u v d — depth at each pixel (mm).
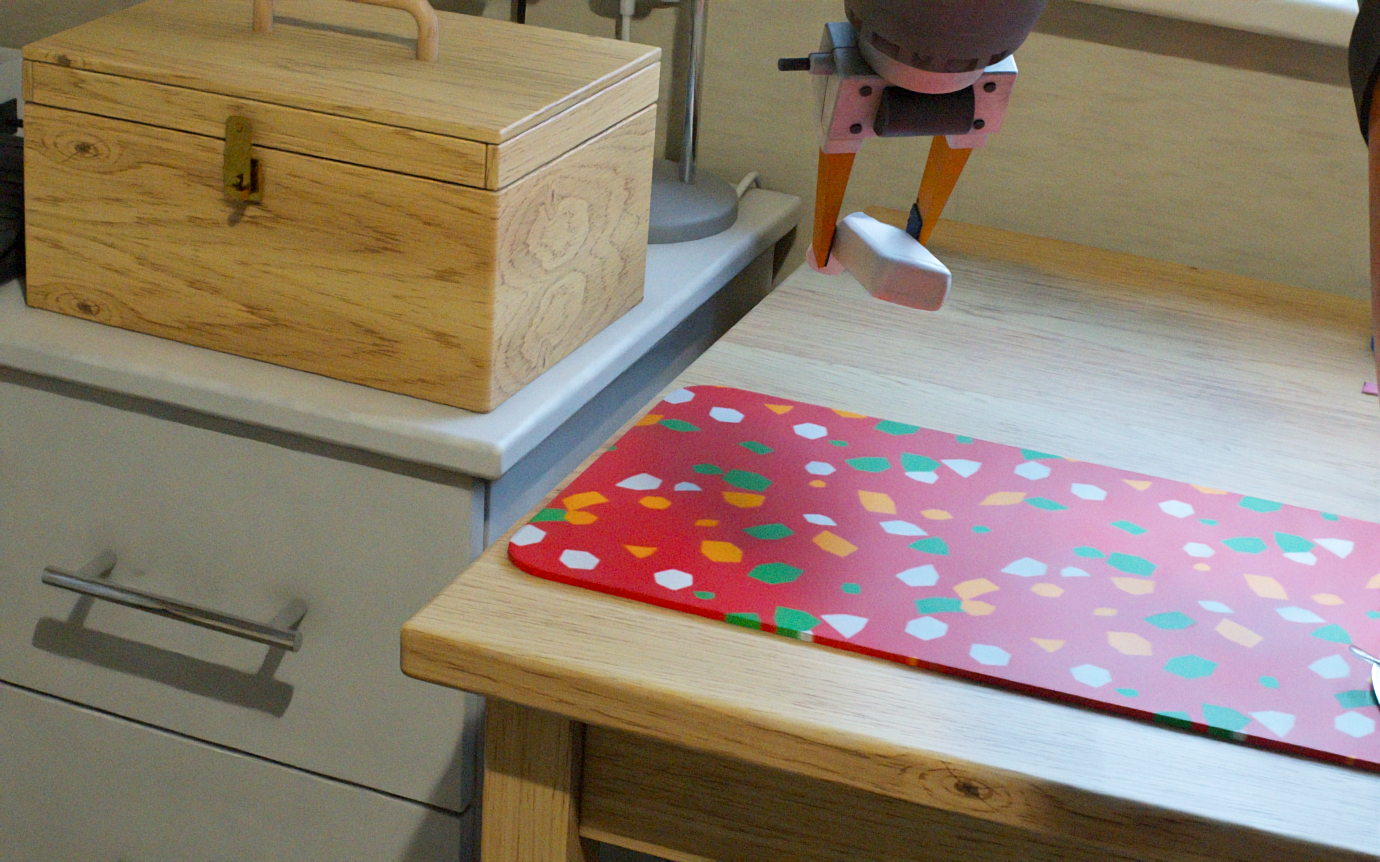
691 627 1156
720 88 1799
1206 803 1040
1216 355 1521
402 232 1367
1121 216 1725
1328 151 1656
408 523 1400
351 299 1395
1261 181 1681
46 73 1426
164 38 1456
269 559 1443
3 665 1549
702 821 1169
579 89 1408
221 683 1488
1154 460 1367
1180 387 1469
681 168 1721
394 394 1405
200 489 1444
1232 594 1213
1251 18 1600
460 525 1388
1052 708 1108
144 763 1533
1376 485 1357
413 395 1400
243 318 1428
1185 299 1609
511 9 1836
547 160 1386
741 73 1789
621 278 1522
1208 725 1093
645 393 1605
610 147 1463
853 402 1413
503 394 1399
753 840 1163
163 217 1427
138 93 1405
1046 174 1734
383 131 1351
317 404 1386
